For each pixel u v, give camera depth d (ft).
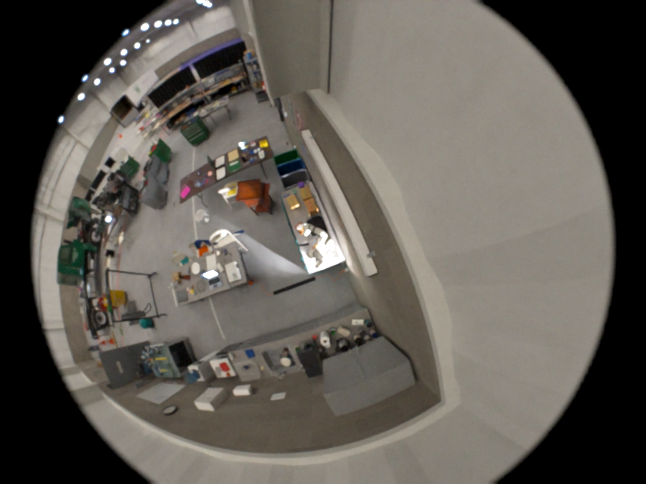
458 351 2.208
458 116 1.106
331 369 4.896
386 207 2.958
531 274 0.821
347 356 5.481
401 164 2.642
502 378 0.974
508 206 0.945
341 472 1.349
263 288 10.783
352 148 3.203
